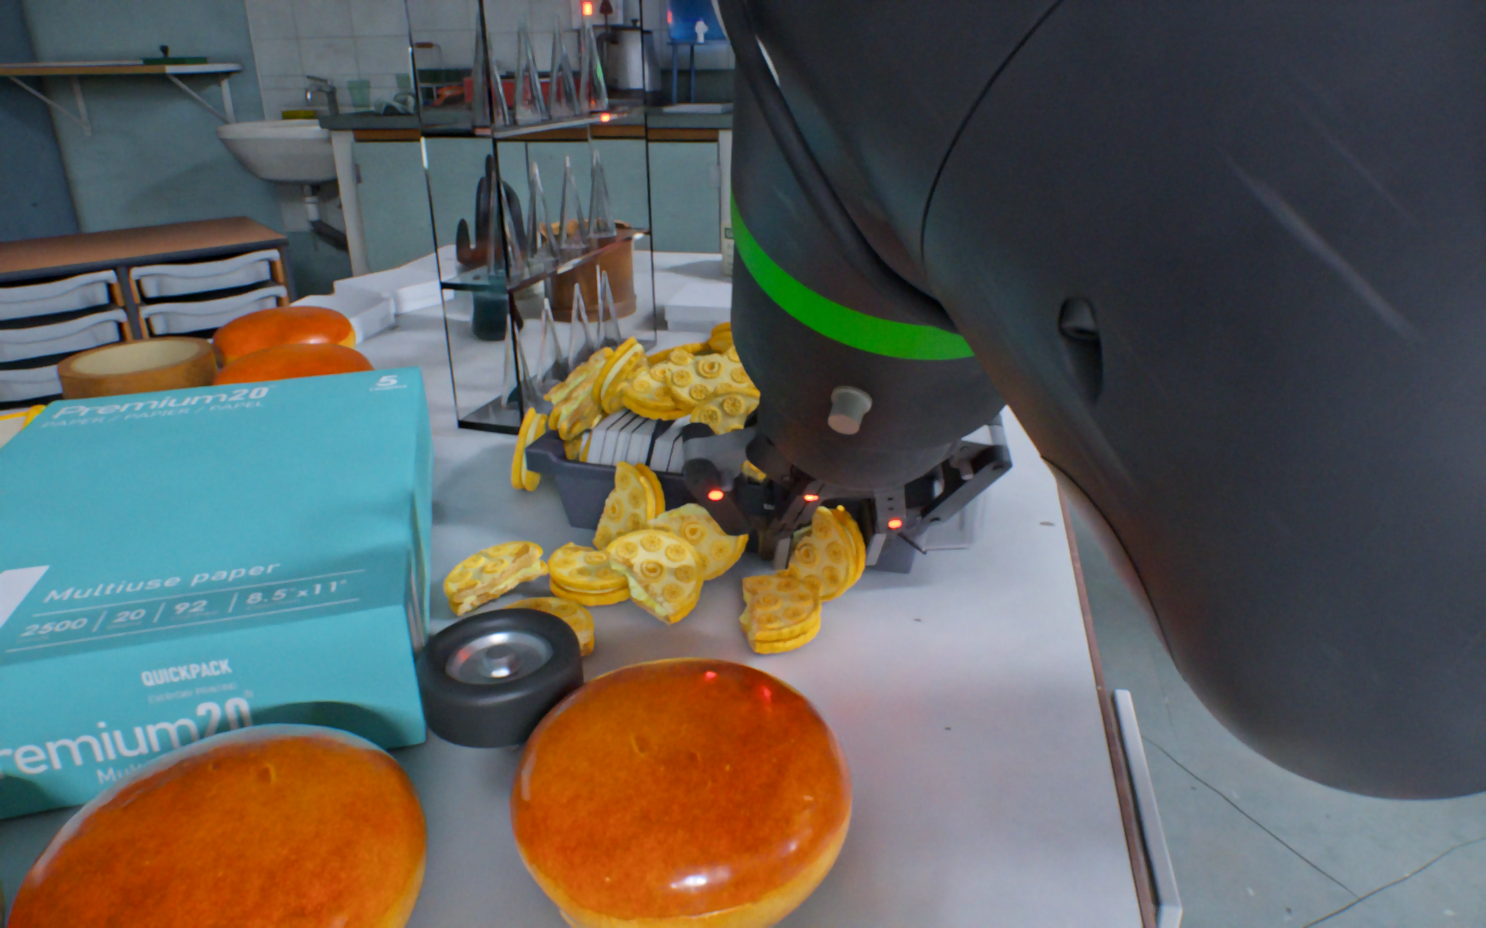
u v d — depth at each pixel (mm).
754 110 226
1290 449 114
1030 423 160
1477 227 105
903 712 395
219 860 255
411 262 1230
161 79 3202
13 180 3214
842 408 274
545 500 582
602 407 577
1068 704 399
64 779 342
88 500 440
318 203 3251
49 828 338
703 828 272
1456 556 106
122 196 3395
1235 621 125
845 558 455
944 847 328
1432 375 105
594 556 490
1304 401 113
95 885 250
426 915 304
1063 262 138
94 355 708
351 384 589
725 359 514
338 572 378
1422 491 107
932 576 495
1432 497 106
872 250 204
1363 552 111
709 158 2406
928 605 470
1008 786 355
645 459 528
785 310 267
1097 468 142
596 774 288
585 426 573
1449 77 110
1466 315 104
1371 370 109
